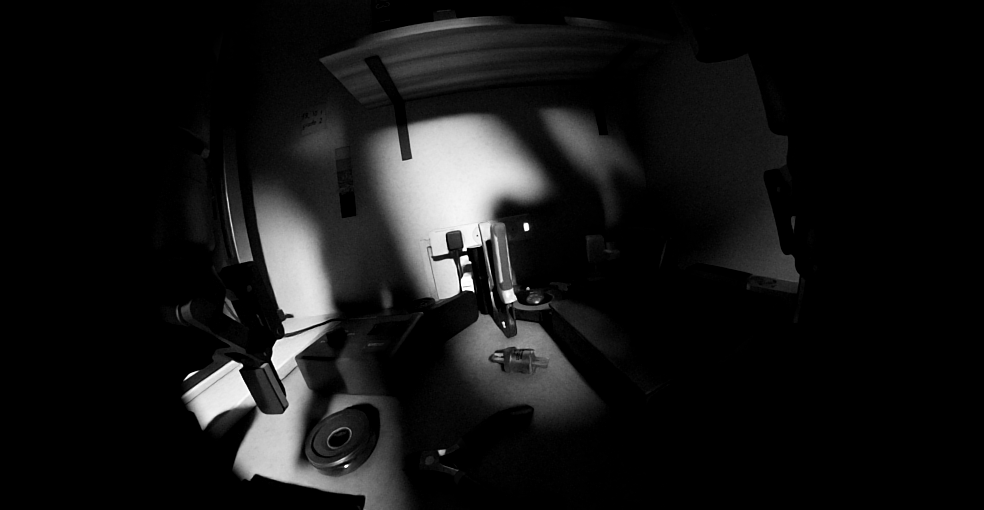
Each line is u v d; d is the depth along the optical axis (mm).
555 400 183
